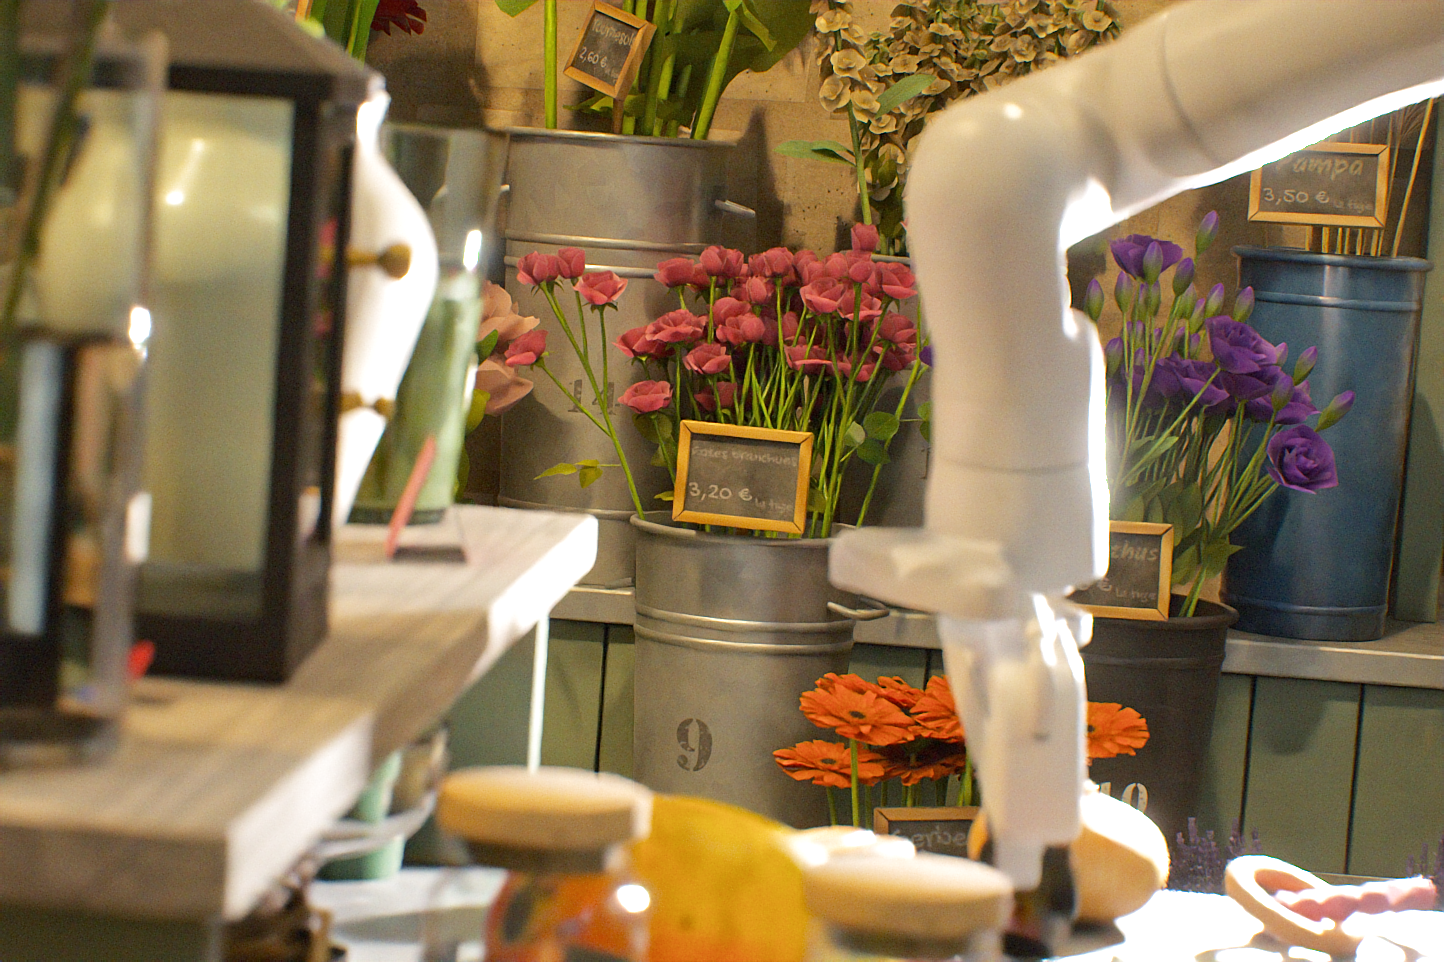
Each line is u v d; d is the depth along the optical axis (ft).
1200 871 9.738
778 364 10.951
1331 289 11.070
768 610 10.458
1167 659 10.382
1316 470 9.817
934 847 9.458
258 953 4.137
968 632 5.340
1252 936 5.760
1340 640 11.199
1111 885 5.635
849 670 11.221
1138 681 10.369
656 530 10.529
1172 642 10.383
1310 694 11.119
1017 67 10.870
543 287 10.504
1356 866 11.149
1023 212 5.061
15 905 3.404
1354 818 11.141
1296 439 9.823
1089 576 5.305
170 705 3.863
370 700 3.992
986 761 5.248
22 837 3.230
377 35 12.166
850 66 11.069
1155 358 10.051
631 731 11.286
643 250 11.185
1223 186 12.002
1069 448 5.233
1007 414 5.202
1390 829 11.132
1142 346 10.904
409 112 12.190
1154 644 10.363
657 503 11.334
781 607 10.465
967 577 5.129
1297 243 11.998
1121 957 5.140
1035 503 5.232
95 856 3.227
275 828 3.403
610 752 11.296
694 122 11.646
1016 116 5.075
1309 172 11.034
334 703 3.954
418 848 5.882
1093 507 5.285
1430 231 11.749
